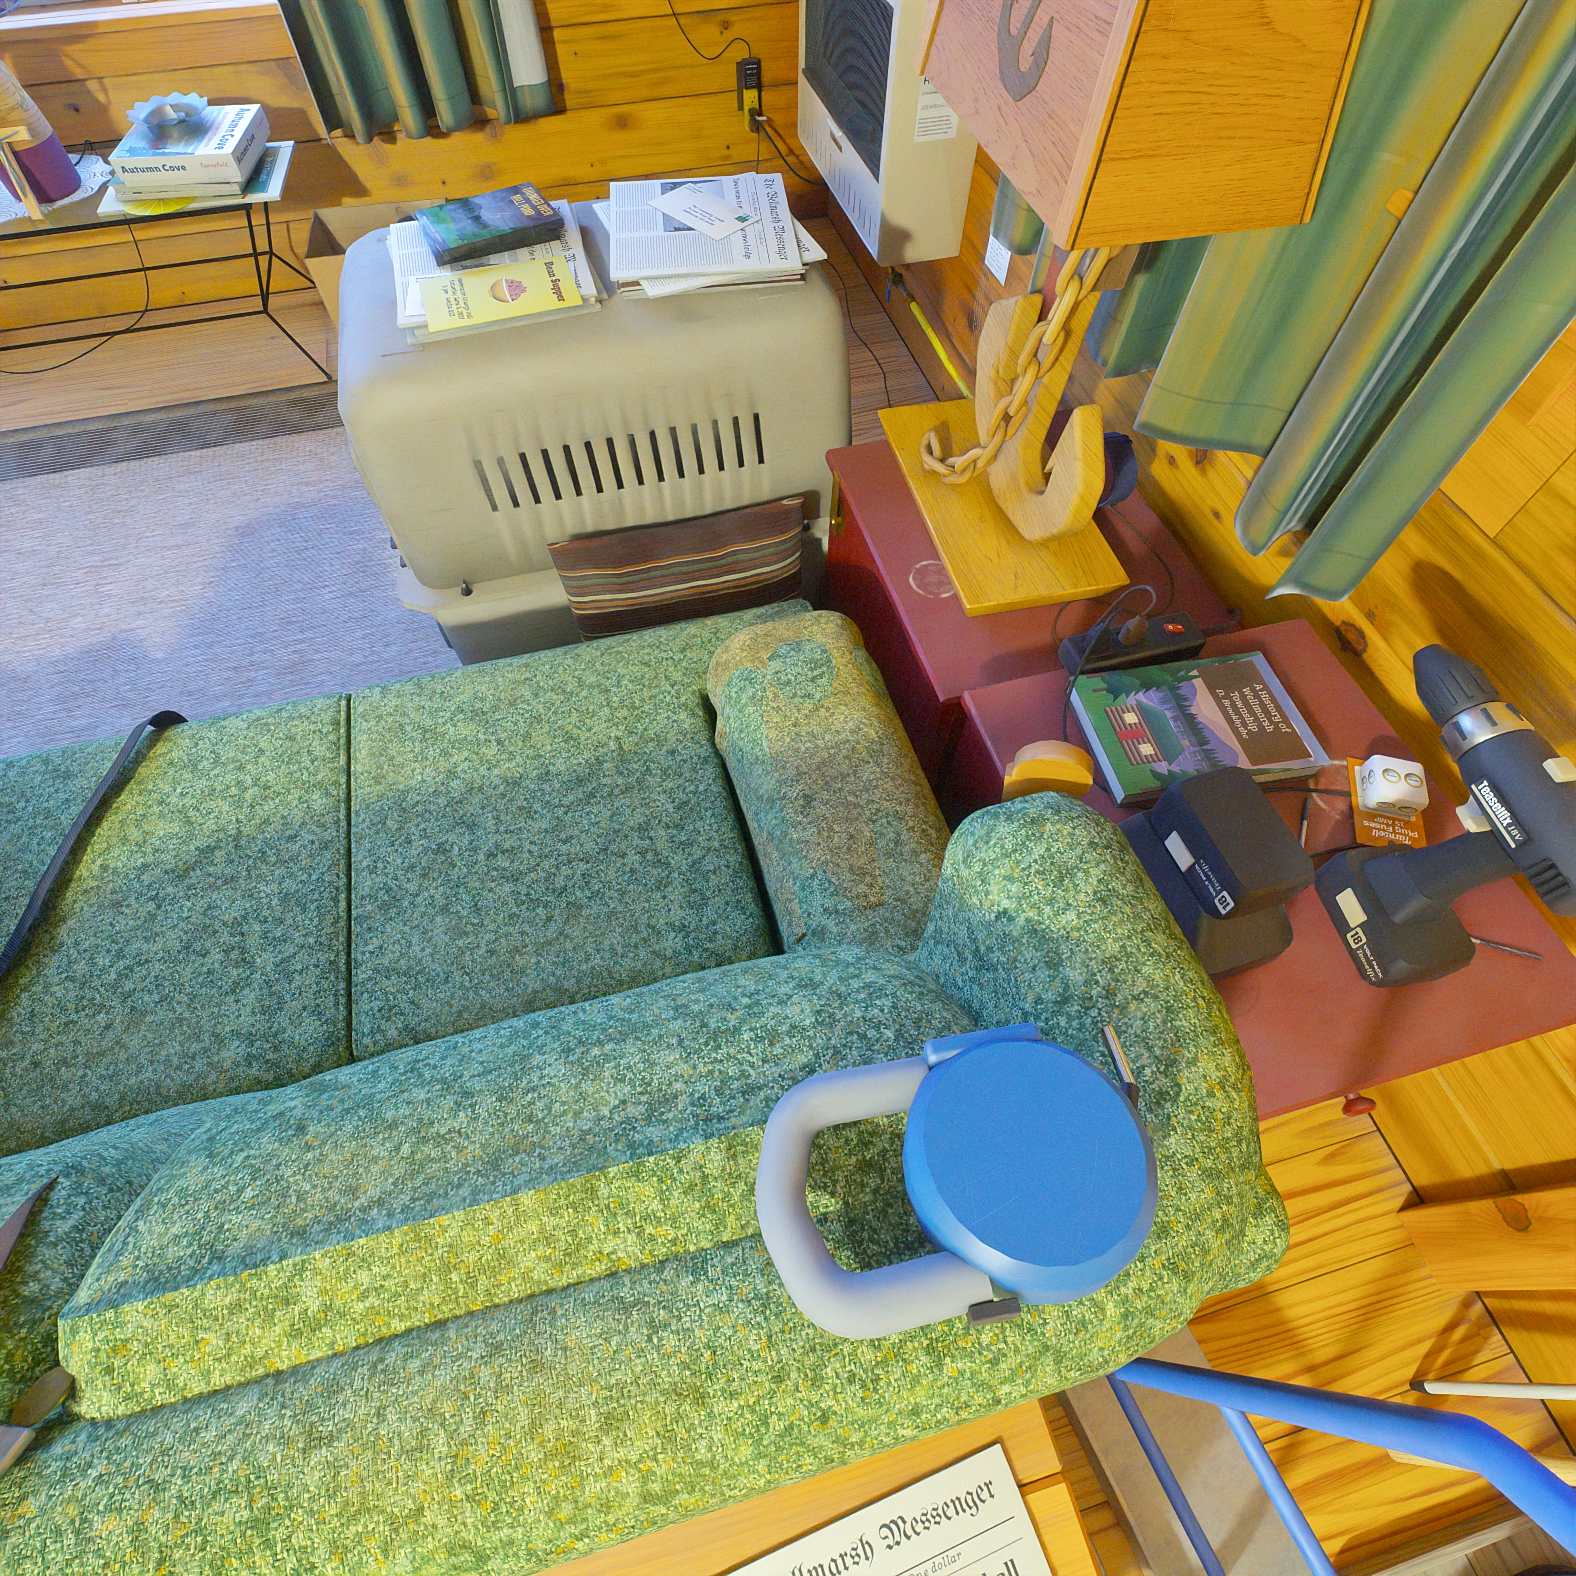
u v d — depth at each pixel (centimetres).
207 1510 35.6
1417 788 88.2
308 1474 36.1
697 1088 47.0
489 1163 44.5
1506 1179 107.5
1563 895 61.1
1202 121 71.3
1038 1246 36.4
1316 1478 105.5
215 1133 50.1
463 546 139.5
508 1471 36.2
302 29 201.7
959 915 58.1
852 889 85.5
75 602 184.4
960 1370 38.8
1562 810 61.9
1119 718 93.1
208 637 178.9
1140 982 47.8
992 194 173.5
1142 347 122.2
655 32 223.6
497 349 120.4
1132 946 49.1
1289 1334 113.5
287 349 235.5
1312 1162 124.6
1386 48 79.7
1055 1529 69.1
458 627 154.1
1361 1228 120.1
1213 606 116.5
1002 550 115.5
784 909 89.6
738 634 107.3
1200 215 76.9
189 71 206.5
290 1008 91.6
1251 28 67.3
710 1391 37.5
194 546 193.4
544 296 121.9
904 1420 38.8
